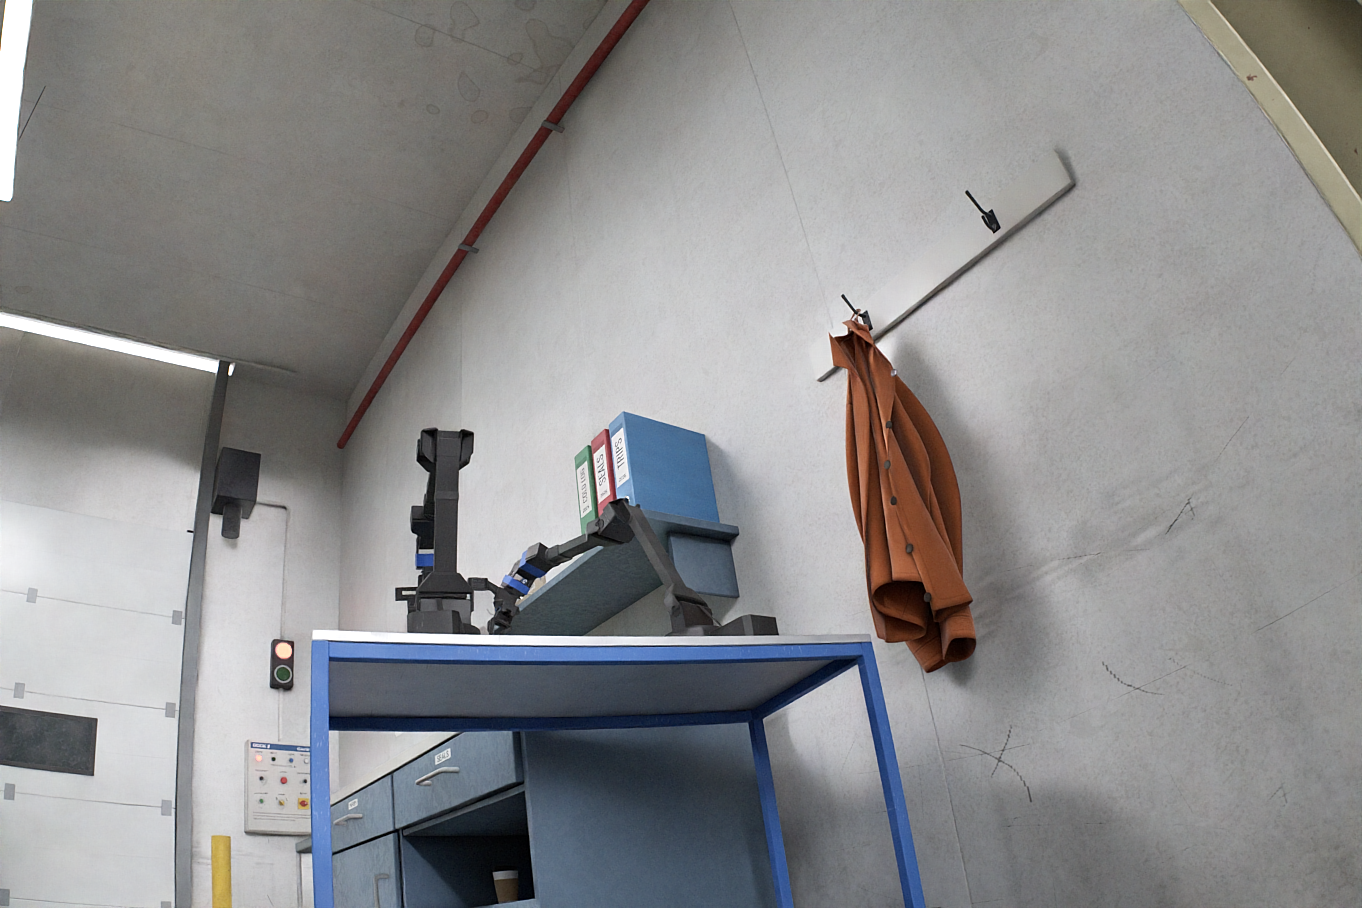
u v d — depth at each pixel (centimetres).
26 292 471.7
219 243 474.3
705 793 192.2
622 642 137.2
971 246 184.6
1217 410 134.8
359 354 587.6
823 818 192.2
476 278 444.8
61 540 454.7
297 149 427.3
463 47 391.9
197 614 485.5
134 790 419.8
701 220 279.4
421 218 487.5
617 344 309.5
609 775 180.7
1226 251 136.4
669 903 173.6
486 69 405.6
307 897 457.1
